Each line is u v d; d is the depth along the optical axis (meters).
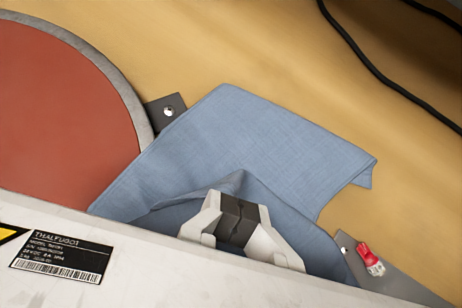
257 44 0.285
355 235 0.242
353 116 0.279
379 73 0.294
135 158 0.199
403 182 0.266
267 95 0.269
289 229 0.208
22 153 0.190
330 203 0.247
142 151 0.202
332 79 0.288
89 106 0.208
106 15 0.266
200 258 0.087
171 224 0.168
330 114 0.275
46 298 0.061
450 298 0.239
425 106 0.293
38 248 0.070
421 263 0.244
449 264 0.248
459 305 0.238
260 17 0.297
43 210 0.080
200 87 0.259
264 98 0.267
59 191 0.187
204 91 0.259
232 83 0.266
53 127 0.199
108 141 0.203
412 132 0.285
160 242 0.087
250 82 0.270
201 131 0.236
